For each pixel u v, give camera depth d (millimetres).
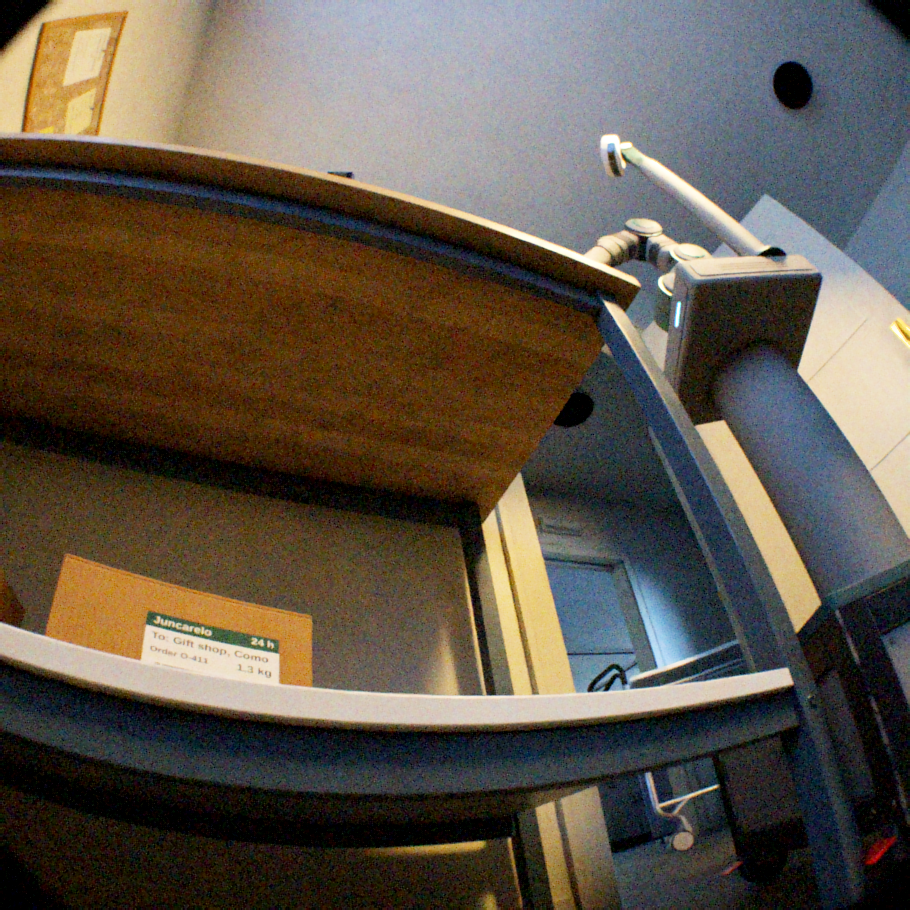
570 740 276
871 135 2152
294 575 922
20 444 765
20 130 715
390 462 998
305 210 618
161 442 885
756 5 1665
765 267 786
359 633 895
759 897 422
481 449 1004
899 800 250
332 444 947
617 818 4714
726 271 782
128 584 367
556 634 1035
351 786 216
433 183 2368
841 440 691
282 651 406
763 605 418
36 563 697
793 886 397
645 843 4537
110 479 878
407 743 243
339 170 2252
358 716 237
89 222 578
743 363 848
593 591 6077
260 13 1614
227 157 574
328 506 987
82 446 816
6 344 671
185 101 1836
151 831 514
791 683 360
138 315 702
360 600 942
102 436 851
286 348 793
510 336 834
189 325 734
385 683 847
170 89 1576
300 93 1942
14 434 754
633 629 3594
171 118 1760
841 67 1853
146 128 1528
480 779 242
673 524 4477
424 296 765
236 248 663
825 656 397
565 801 774
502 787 242
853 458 665
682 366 894
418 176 2332
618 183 2446
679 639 3550
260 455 942
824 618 400
